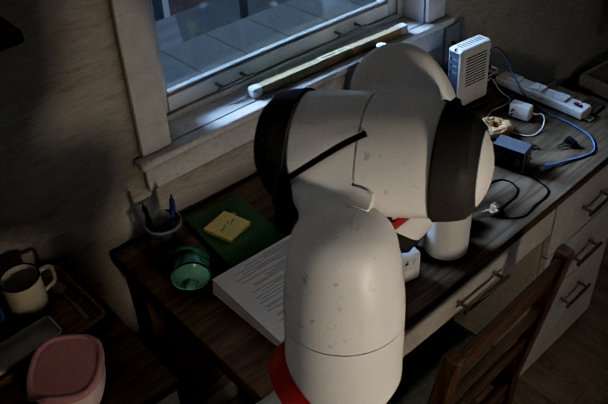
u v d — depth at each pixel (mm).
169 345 1739
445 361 1156
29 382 1156
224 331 1387
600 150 1795
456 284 1456
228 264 1524
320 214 592
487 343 1244
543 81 2686
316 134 611
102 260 1611
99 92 1419
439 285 1448
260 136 638
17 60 1270
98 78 1404
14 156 1350
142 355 1283
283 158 624
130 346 1302
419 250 1538
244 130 1716
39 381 1161
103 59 1393
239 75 1765
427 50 2070
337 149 598
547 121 1922
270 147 629
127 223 1615
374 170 593
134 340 1313
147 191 1615
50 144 1393
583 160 1765
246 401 2154
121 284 1681
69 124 1404
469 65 1914
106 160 1502
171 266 1491
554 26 2567
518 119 1938
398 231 964
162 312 1588
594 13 2752
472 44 1901
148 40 1424
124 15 1362
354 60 1855
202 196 1738
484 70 1968
